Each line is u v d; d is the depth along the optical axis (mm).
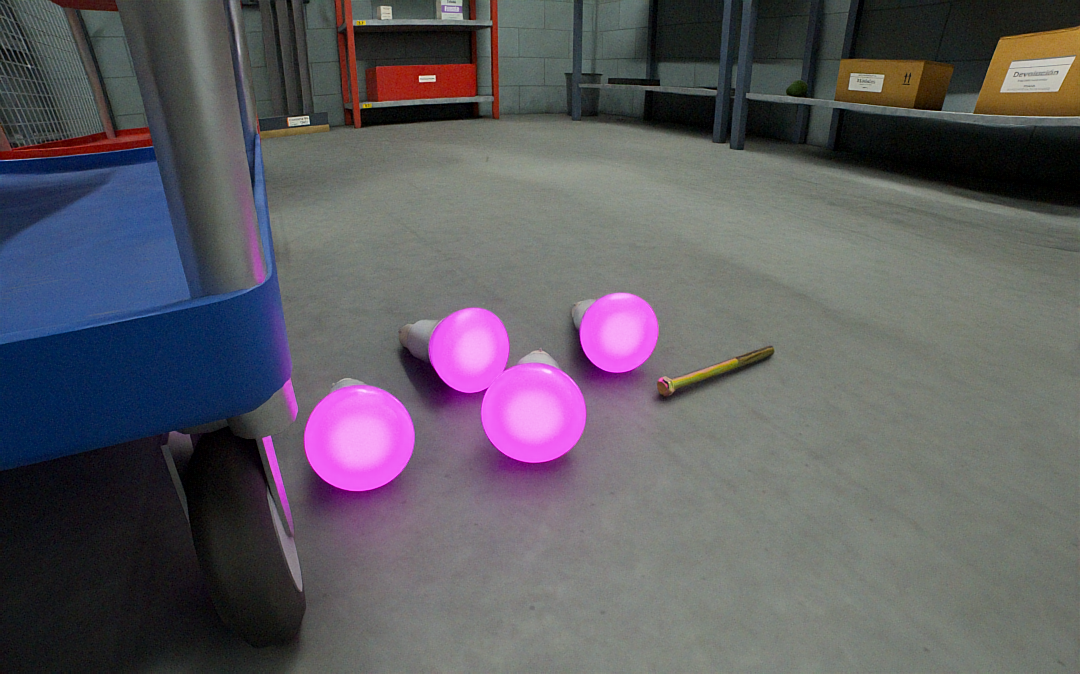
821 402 410
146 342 139
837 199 1176
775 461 347
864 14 1989
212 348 149
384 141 2177
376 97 2970
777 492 321
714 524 299
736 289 629
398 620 244
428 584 264
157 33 114
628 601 255
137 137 1325
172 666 214
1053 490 309
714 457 353
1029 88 1262
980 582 250
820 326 539
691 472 340
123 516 295
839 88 1745
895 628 230
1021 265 761
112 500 307
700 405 409
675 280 653
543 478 338
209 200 135
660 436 375
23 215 384
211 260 142
